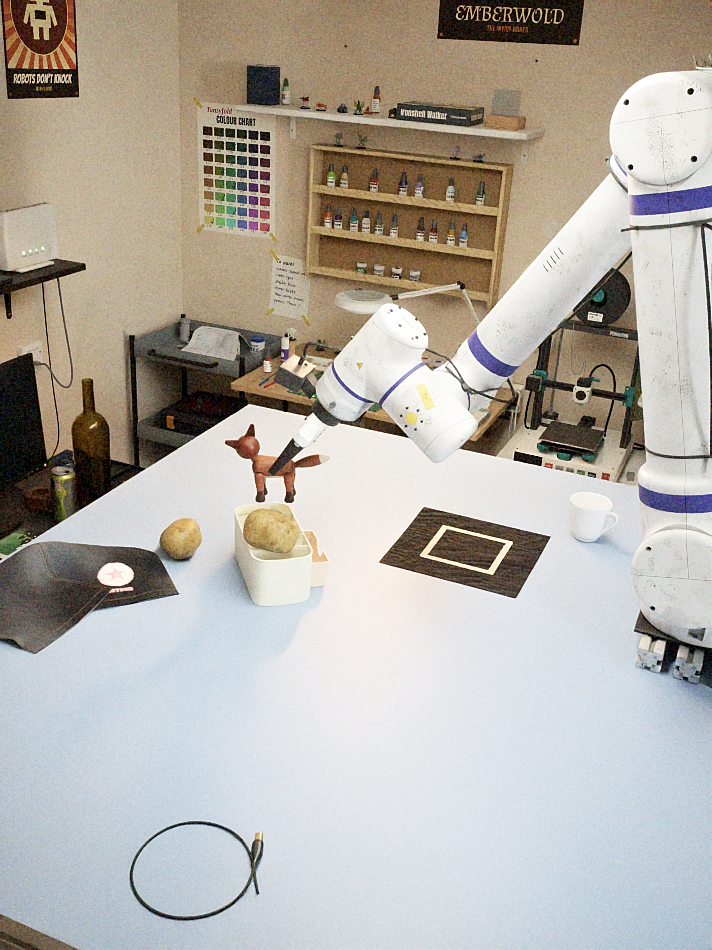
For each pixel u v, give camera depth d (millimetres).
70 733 1409
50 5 2703
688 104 1212
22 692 1485
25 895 1151
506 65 2883
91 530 1951
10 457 2642
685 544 1394
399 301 3286
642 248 1323
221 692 1513
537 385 2905
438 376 1644
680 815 1331
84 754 1371
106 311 3226
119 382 3378
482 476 2292
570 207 2956
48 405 3062
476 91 2943
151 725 1434
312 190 3187
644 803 1348
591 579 1890
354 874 1207
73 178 2941
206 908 1149
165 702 1484
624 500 2219
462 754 1416
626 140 1262
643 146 1254
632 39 2727
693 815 1332
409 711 1498
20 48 2637
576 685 1582
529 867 1233
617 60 2761
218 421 3399
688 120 1218
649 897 1201
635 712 1527
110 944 1097
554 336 3084
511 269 3096
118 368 3355
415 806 1317
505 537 2023
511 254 3079
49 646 1595
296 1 3061
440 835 1273
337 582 1826
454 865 1229
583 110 2843
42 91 2745
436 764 1394
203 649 1612
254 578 1723
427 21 2927
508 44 2860
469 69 2928
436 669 1599
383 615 1734
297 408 3599
